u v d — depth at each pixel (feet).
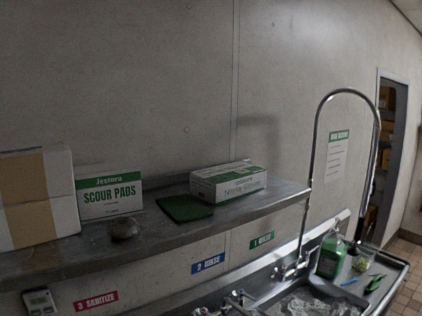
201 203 2.661
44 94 2.173
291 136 4.264
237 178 2.718
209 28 3.009
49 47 2.094
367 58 5.495
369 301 4.198
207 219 2.354
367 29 5.329
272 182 3.237
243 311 3.286
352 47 4.985
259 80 3.623
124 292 3.087
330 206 5.625
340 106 5.034
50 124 2.266
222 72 3.250
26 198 1.704
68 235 1.944
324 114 4.725
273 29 3.586
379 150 11.300
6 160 1.578
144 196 2.774
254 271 4.223
